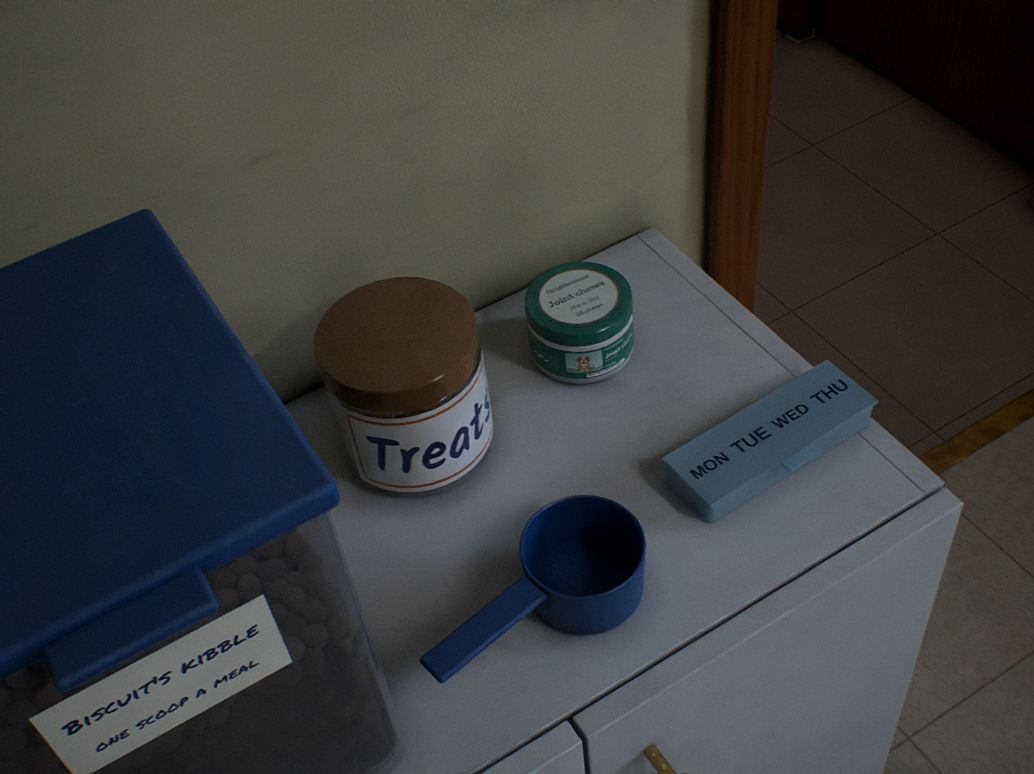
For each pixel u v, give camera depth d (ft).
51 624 1.637
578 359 2.972
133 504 1.764
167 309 2.042
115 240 2.178
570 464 2.878
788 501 2.754
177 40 2.358
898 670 3.187
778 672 2.743
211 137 2.527
